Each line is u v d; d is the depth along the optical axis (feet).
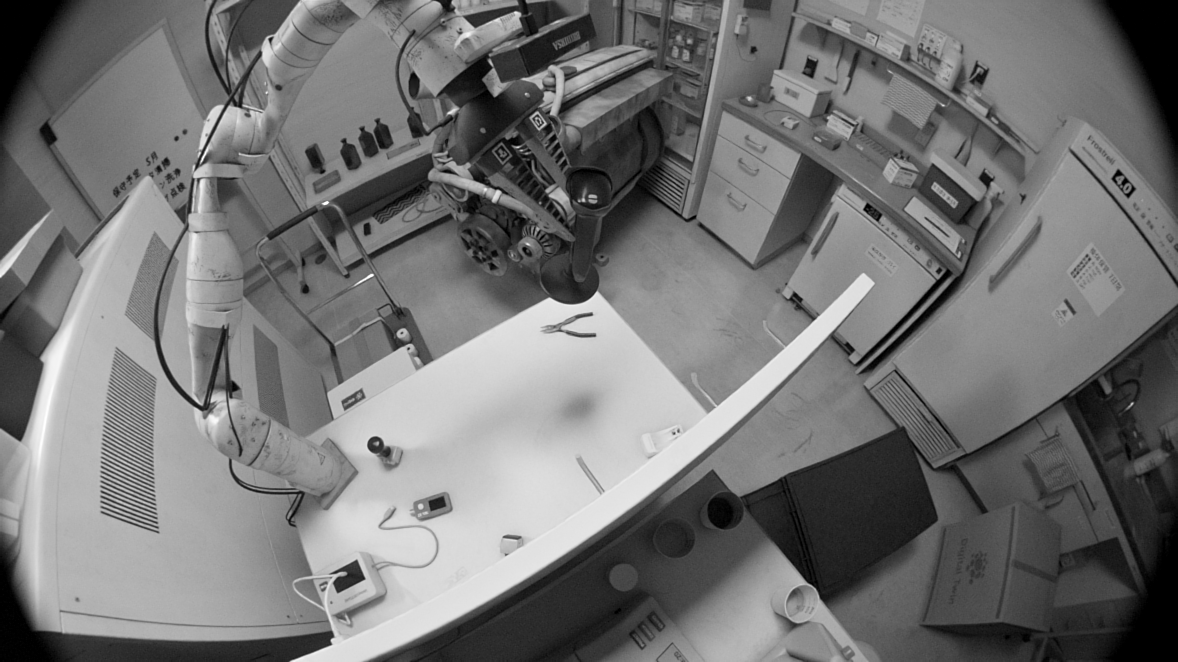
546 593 1.885
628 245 7.017
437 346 5.819
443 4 0.791
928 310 4.430
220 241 1.097
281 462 1.594
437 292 6.440
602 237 7.143
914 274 3.741
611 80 4.190
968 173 3.189
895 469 3.232
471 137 1.003
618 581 1.594
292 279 6.793
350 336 4.657
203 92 3.301
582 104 3.878
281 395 3.647
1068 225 1.433
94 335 0.992
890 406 4.764
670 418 2.416
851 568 2.726
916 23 2.756
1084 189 1.104
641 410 2.451
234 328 1.298
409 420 2.409
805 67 4.914
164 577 0.896
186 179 3.666
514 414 2.442
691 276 6.584
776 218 5.496
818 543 2.916
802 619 1.534
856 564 2.739
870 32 3.224
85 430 0.745
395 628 0.537
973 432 3.378
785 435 4.933
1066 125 1.228
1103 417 1.788
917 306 4.292
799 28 4.508
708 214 6.711
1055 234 1.625
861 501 3.091
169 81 2.378
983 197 3.188
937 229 3.383
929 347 3.754
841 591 3.630
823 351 5.694
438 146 4.667
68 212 1.708
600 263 5.107
